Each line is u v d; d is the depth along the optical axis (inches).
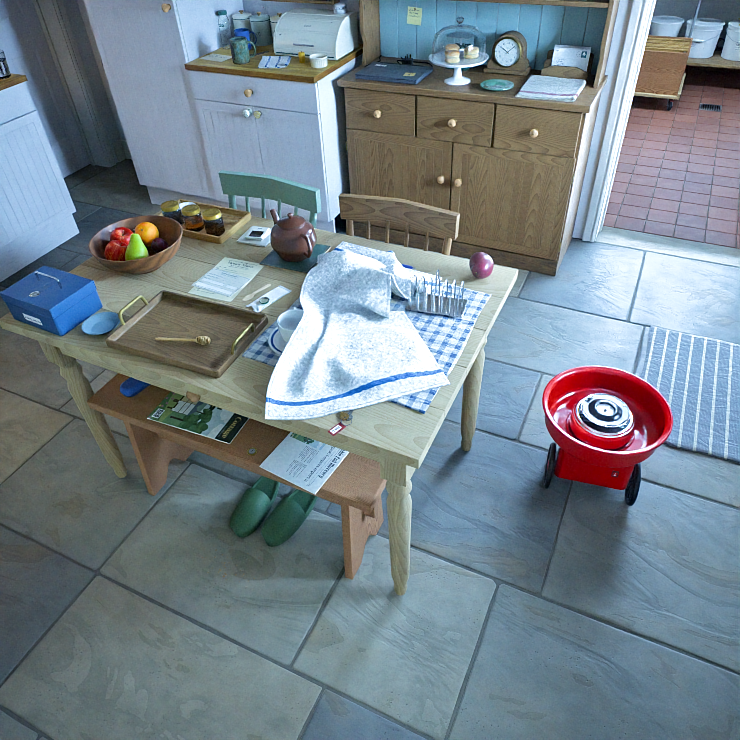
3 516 84.84
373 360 59.11
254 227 81.11
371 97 116.28
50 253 139.10
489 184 116.85
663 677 65.36
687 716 62.45
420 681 66.12
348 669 67.39
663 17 205.72
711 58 200.82
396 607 72.51
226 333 64.61
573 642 68.54
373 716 63.72
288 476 65.34
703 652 67.12
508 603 72.28
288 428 60.98
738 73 212.37
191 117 130.77
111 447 84.43
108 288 72.55
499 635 69.49
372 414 55.09
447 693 65.10
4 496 87.46
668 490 83.33
